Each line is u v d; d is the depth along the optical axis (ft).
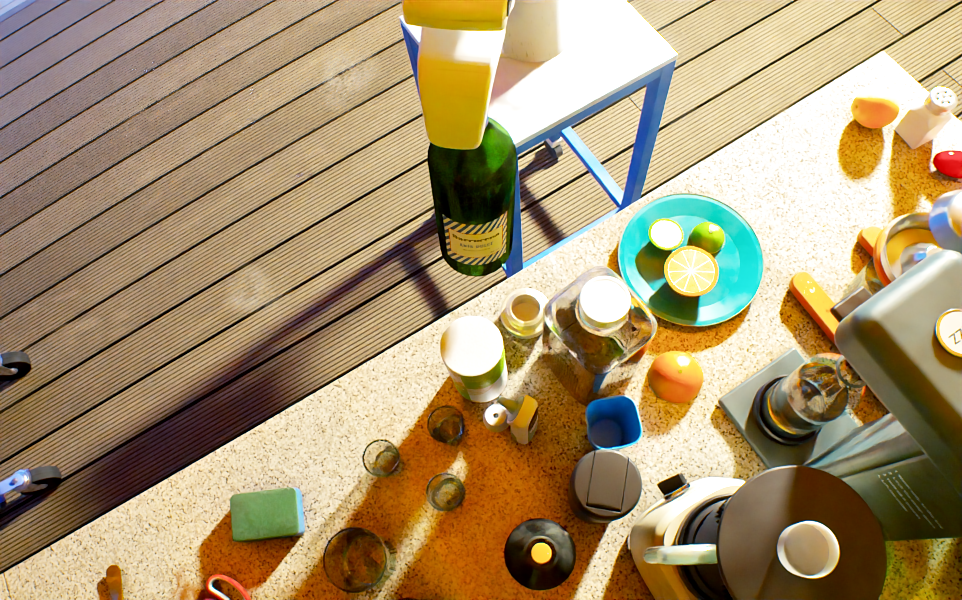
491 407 3.161
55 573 3.264
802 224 3.319
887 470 2.049
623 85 4.138
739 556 1.794
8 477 6.766
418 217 7.160
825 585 1.725
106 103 8.378
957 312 1.755
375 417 3.313
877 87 3.314
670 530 2.500
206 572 3.161
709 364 3.152
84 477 6.648
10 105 8.669
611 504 2.422
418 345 3.411
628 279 3.306
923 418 1.739
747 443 2.996
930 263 1.844
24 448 6.875
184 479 3.344
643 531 2.713
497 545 3.014
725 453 2.997
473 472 3.148
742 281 3.238
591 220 6.799
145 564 3.217
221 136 7.883
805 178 3.404
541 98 4.173
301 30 8.285
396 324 6.724
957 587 2.640
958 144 3.335
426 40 1.555
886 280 2.605
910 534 2.114
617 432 3.101
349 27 8.182
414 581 3.012
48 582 3.252
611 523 2.971
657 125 4.838
